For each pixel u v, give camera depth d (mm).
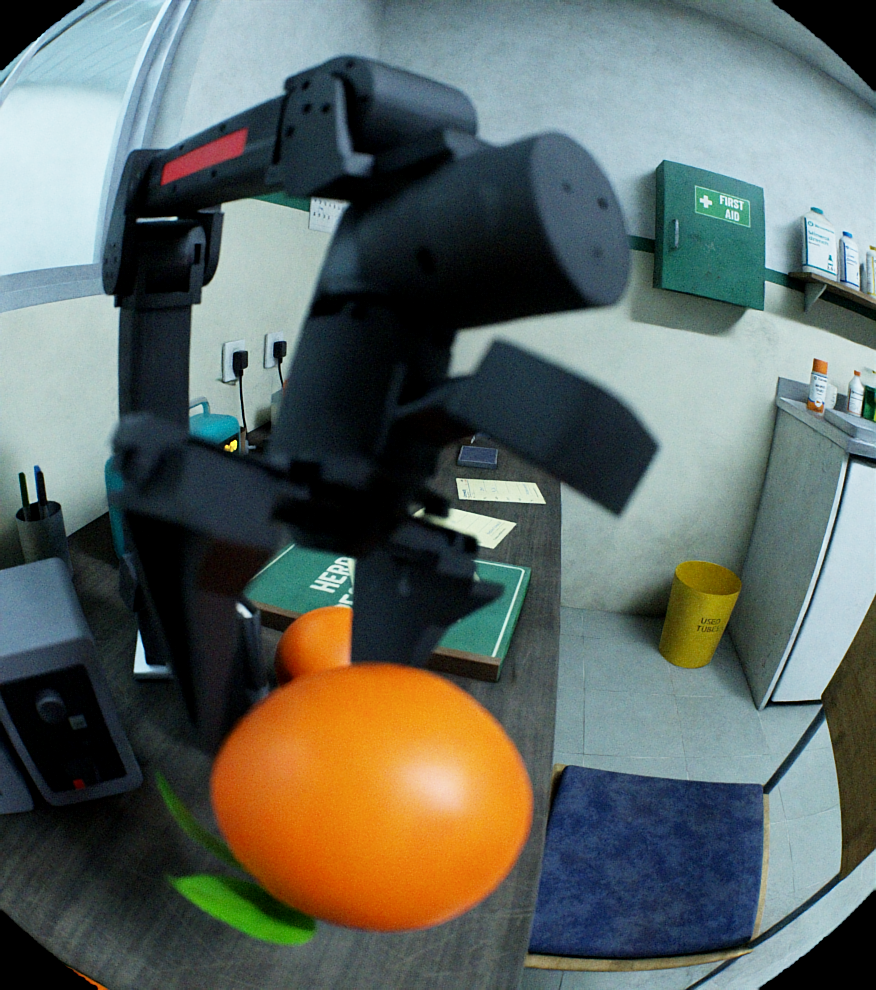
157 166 312
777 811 1059
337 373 184
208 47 728
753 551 1851
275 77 1022
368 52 1495
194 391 1075
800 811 1028
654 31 1319
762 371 1713
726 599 1633
